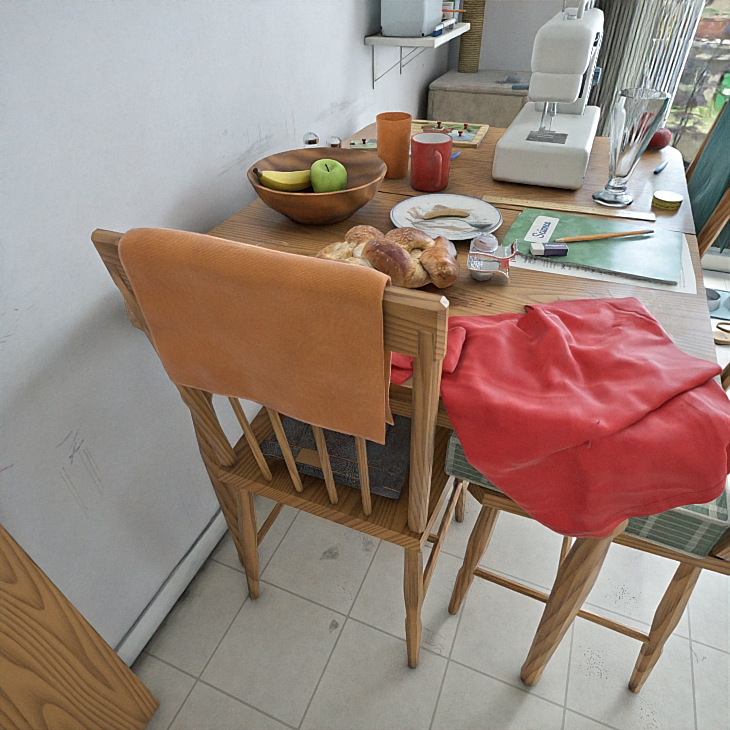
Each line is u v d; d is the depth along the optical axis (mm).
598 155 1202
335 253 733
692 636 1081
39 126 637
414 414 554
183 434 1057
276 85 1074
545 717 973
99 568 920
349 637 1092
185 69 835
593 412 527
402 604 1145
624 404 533
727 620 1105
